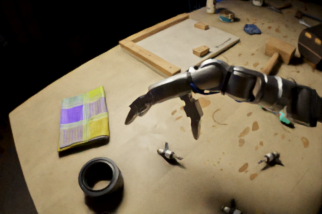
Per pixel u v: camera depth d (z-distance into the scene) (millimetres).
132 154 530
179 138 548
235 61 755
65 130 592
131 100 670
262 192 414
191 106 377
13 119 682
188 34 901
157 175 482
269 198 400
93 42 2876
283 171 438
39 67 2348
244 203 405
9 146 1683
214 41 838
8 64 1793
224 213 397
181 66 736
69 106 669
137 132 578
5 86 1912
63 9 2334
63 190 471
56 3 2150
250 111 581
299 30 920
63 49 2645
